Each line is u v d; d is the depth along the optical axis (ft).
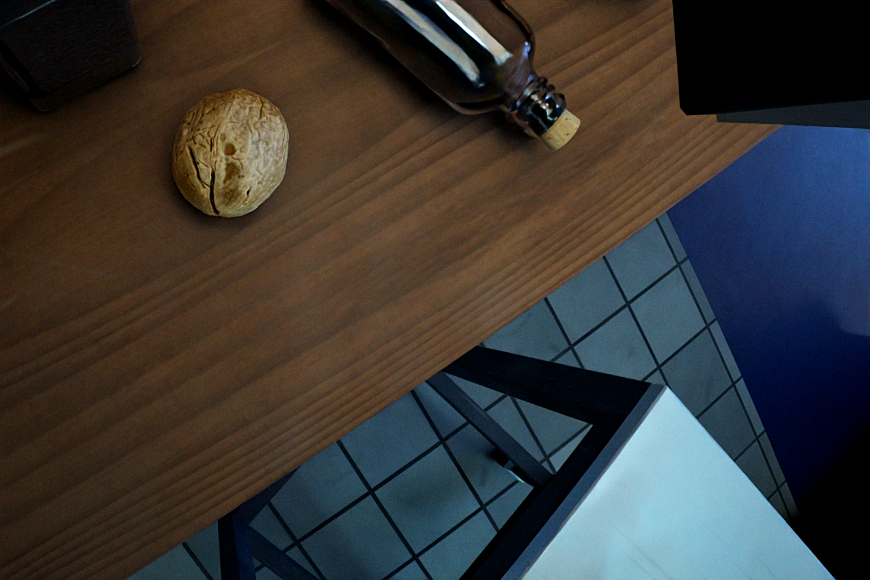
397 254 0.762
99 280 0.651
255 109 0.632
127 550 0.650
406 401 3.816
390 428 3.779
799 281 4.929
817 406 4.983
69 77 0.579
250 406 0.701
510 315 0.809
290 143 0.723
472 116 0.798
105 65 0.603
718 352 4.615
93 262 0.649
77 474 0.636
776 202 4.862
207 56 0.694
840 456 5.083
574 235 0.842
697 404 4.540
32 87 0.557
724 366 4.633
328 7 0.741
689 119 0.913
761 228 4.796
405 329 0.763
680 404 1.303
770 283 4.815
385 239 0.758
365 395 0.745
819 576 1.451
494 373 1.951
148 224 0.670
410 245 0.768
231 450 0.692
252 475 0.699
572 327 4.201
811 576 1.441
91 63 0.582
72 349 0.639
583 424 4.214
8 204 0.620
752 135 0.956
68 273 0.640
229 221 0.699
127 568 0.649
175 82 0.682
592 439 1.353
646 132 0.886
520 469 3.386
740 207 4.727
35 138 0.631
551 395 1.615
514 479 4.038
